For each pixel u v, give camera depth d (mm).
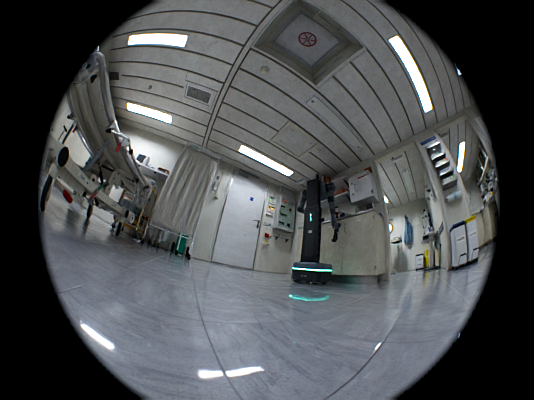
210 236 2515
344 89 1259
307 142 2264
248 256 2798
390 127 1474
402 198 3027
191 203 2035
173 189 1872
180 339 139
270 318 360
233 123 2115
